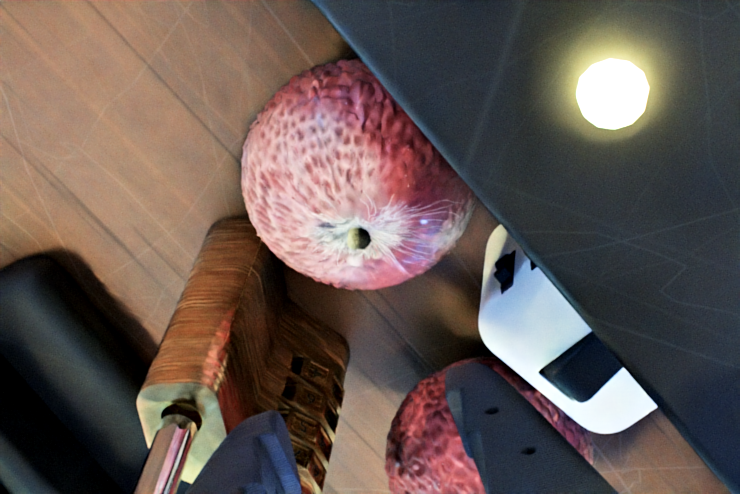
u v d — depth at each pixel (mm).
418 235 213
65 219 261
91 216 260
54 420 271
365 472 288
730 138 135
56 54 242
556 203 141
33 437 264
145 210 258
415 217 211
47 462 264
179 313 234
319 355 260
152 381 218
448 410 246
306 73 220
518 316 220
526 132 137
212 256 247
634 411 227
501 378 177
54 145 252
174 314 235
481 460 170
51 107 248
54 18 239
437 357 270
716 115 134
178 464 210
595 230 143
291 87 218
